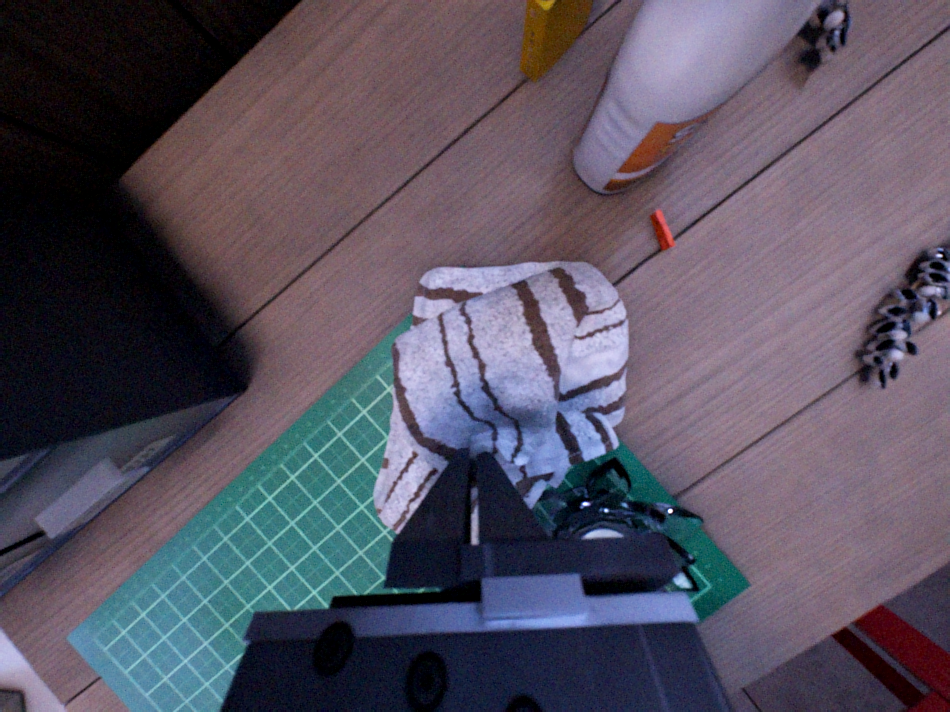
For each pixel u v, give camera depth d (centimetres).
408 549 7.6
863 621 23.9
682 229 19.3
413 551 7.5
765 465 19.7
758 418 19.6
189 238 21.4
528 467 18.2
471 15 19.3
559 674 5.7
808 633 20.2
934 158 18.0
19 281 14.6
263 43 20.3
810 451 19.5
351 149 20.3
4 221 15.7
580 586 6.5
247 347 21.6
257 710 5.5
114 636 23.5
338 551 21.8
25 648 24.4
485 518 8.7
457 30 19.4
